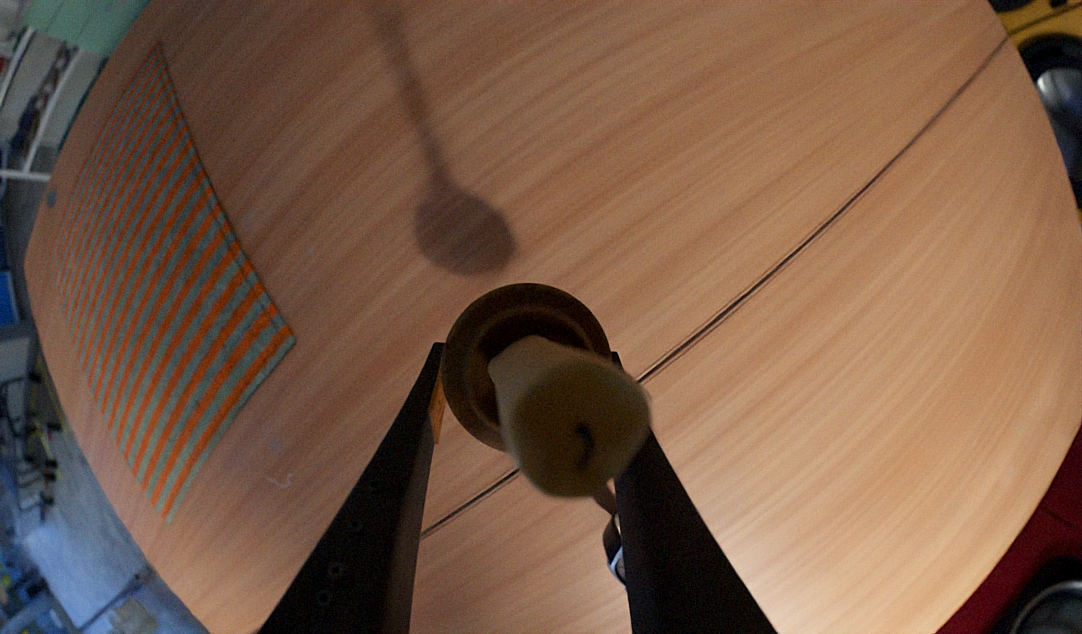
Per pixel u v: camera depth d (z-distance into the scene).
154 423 0.267
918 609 0.329
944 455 0.289
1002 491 0.306
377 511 0.061
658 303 0.261
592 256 0.256
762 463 0.280
